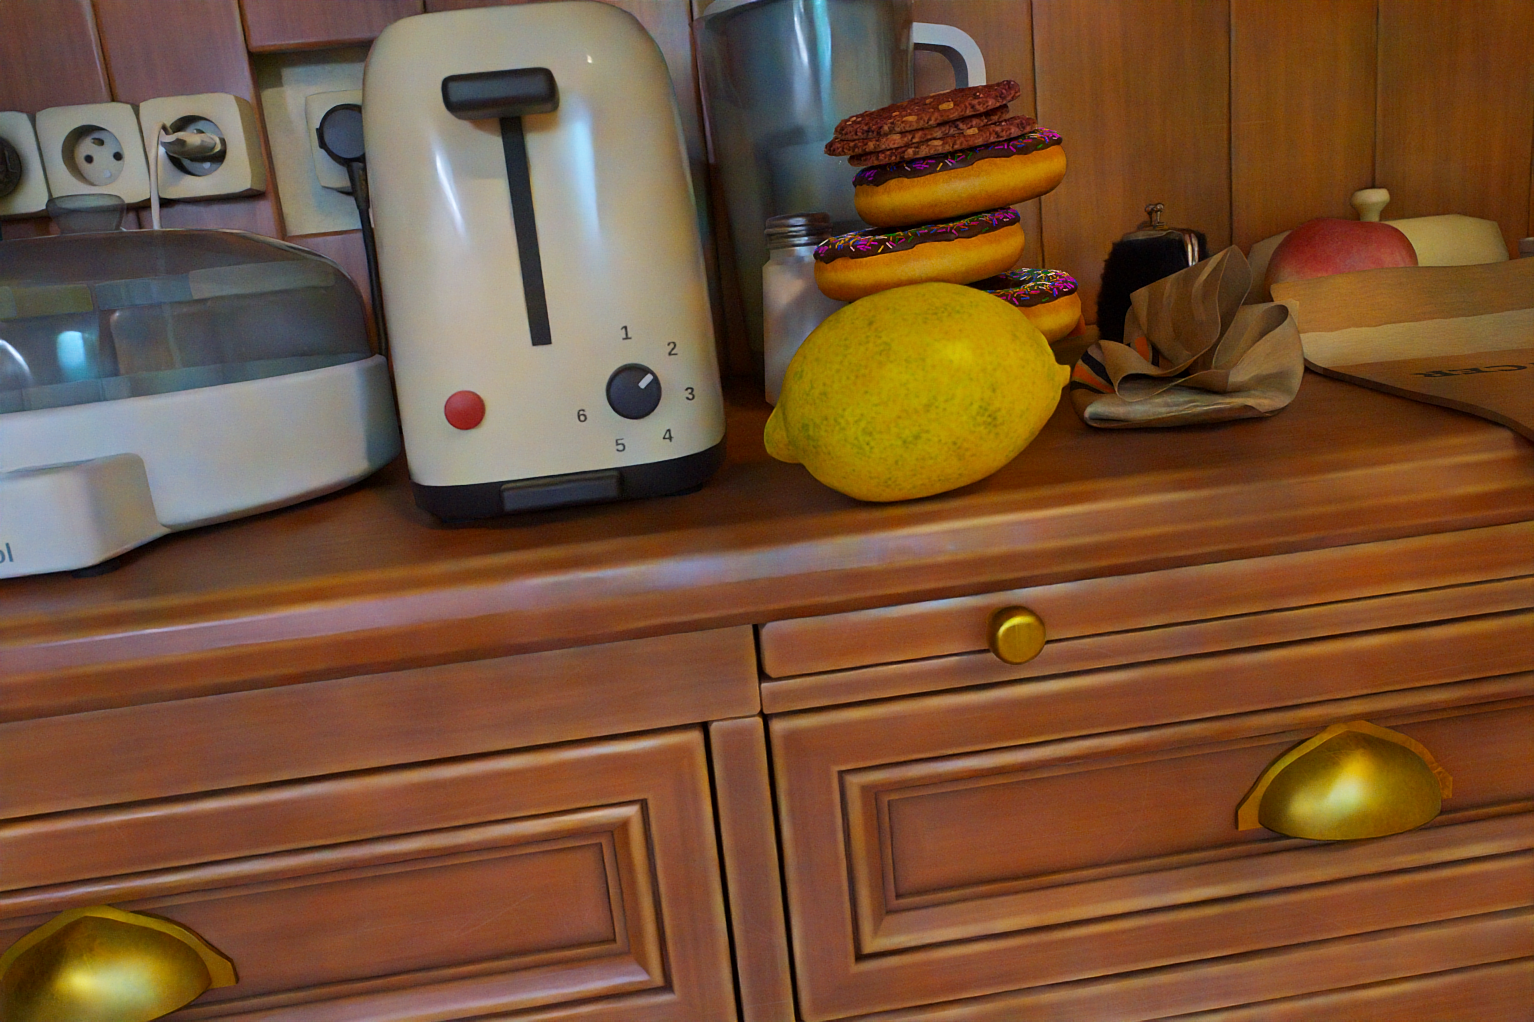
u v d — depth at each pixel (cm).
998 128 48.8
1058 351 69.7
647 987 40.8
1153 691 40.3
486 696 37.7
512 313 38.2
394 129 37.2
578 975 40.8
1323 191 84.7
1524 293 58.5
